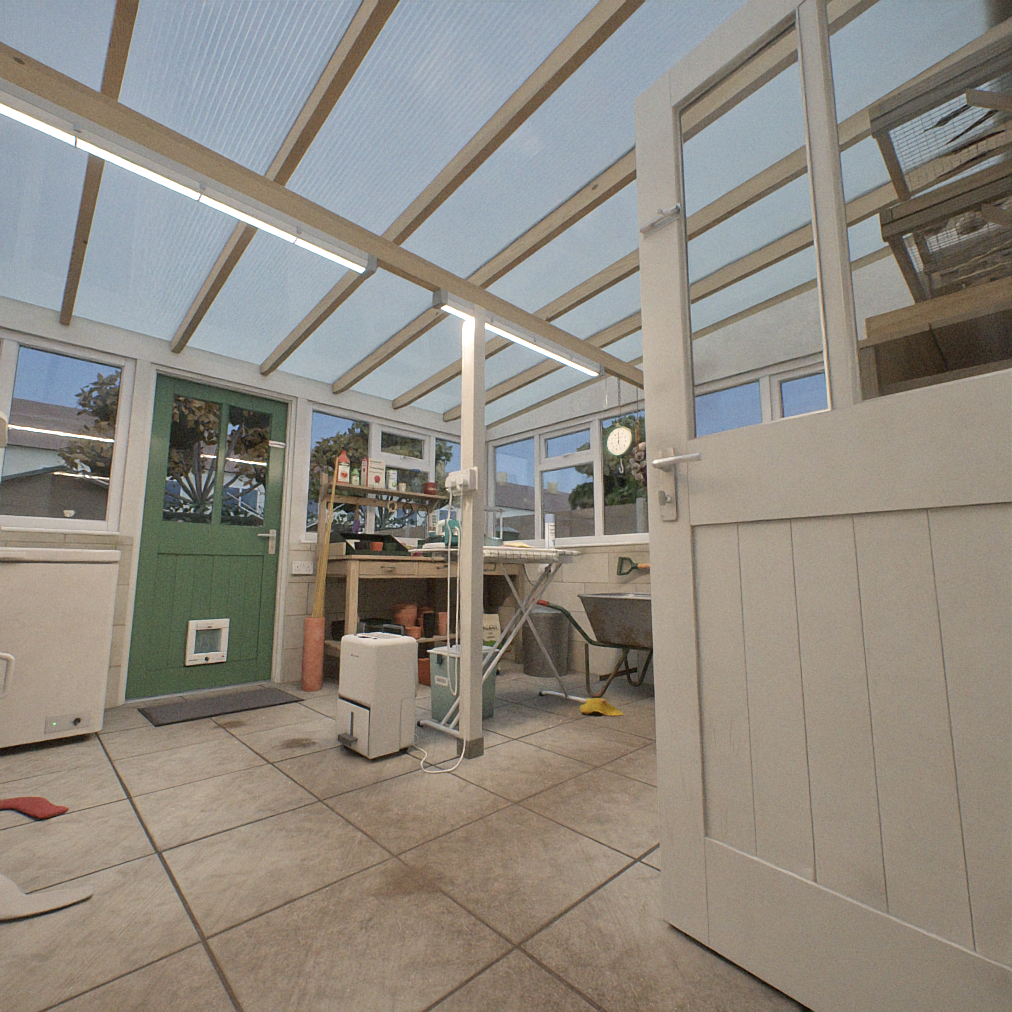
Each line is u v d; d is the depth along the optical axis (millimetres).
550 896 1197
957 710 768
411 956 1009
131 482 2985
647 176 1310
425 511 4308
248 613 3434
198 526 3270
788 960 908
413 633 3618
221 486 3388
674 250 1226
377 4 1440
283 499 3629
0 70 1279
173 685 3097
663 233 1255
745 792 997
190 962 991
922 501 816
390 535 3819
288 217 1762
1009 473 741
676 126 1266
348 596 3258
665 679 1145
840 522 910
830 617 909
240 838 1453
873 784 840
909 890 793
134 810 1623
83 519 2852
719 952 1002
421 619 3987
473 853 1374
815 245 980
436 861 1335
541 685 3429
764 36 1099
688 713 1095
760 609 1005
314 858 1353
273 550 3573
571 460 4207
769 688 979
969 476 775
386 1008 889
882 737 836
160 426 3176
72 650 2239
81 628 2267
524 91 1763
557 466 4312
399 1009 887
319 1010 885
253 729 2452
